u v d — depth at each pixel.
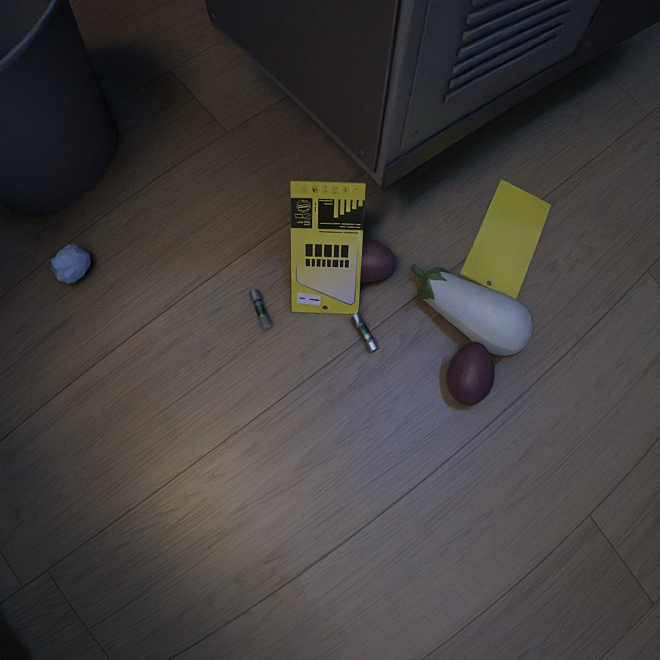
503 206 0.724
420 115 0.481
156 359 0.674
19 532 0.611
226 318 0.687
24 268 0.712
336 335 0.680
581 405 0.651
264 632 0.581
